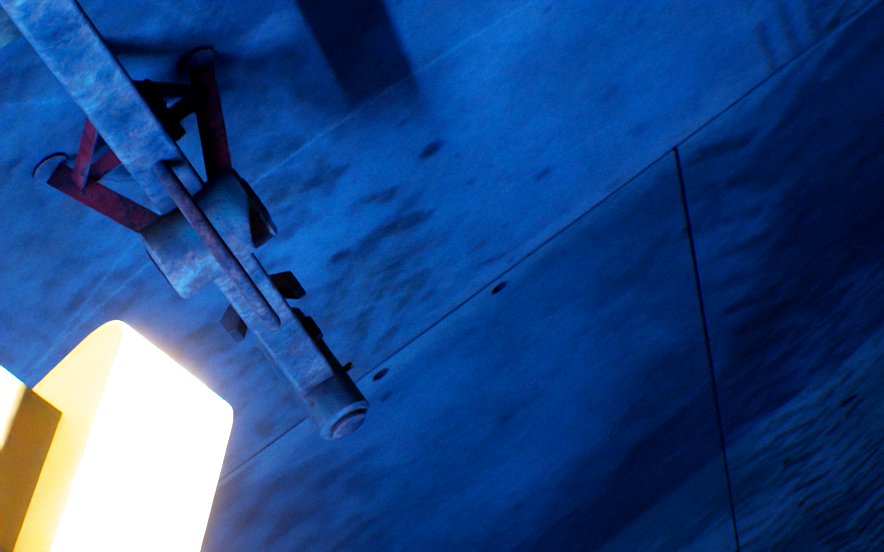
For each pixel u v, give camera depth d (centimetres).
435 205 326.4
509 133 321.4
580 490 489.4
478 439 420.8
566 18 302.6
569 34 307.1
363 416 249.6
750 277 440.1
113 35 242.8
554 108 323.5
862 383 567.5
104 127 180.1
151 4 242.3
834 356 528.5
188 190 196.4
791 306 473.2
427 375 378.4
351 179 303.9
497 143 321.8
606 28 312.3
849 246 463.9
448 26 285.2
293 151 288.0
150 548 9.9
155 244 196.0
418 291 348.2
